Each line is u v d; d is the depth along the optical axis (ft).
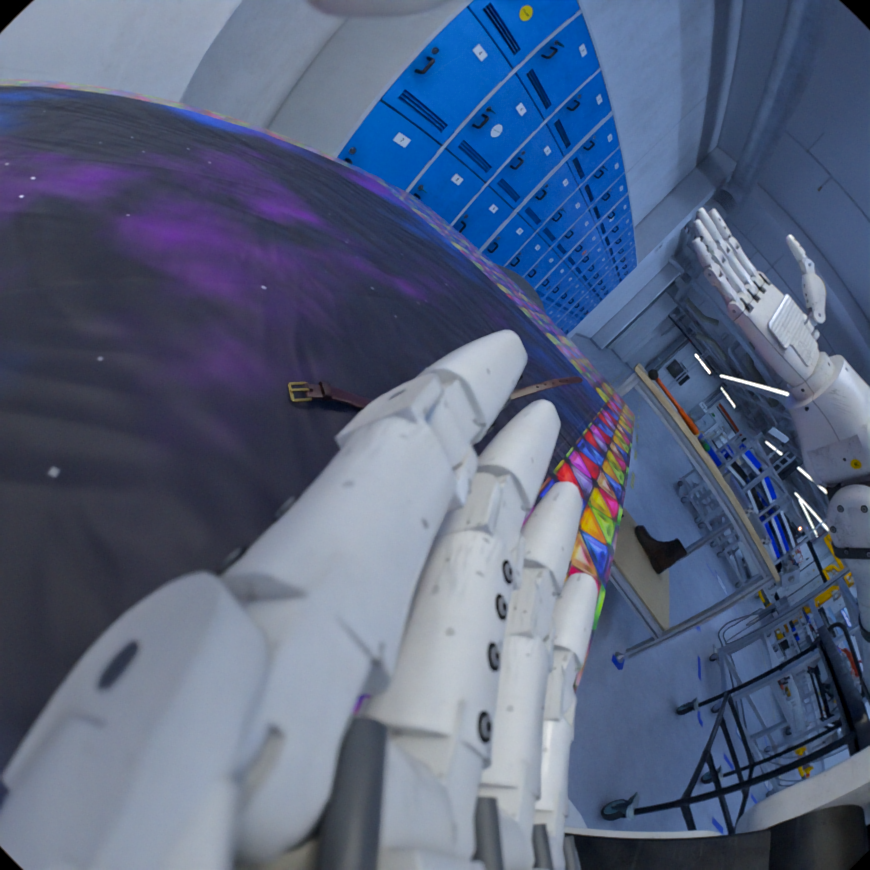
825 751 1.203
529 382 1.274
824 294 0.701
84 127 0.520
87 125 0.536
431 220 2.645
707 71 5.976
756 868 0.281
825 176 6.562
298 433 0.466
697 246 0.794
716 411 63.417
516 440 0.238
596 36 4.037
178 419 0.355
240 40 2.066
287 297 0.650
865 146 3.608
